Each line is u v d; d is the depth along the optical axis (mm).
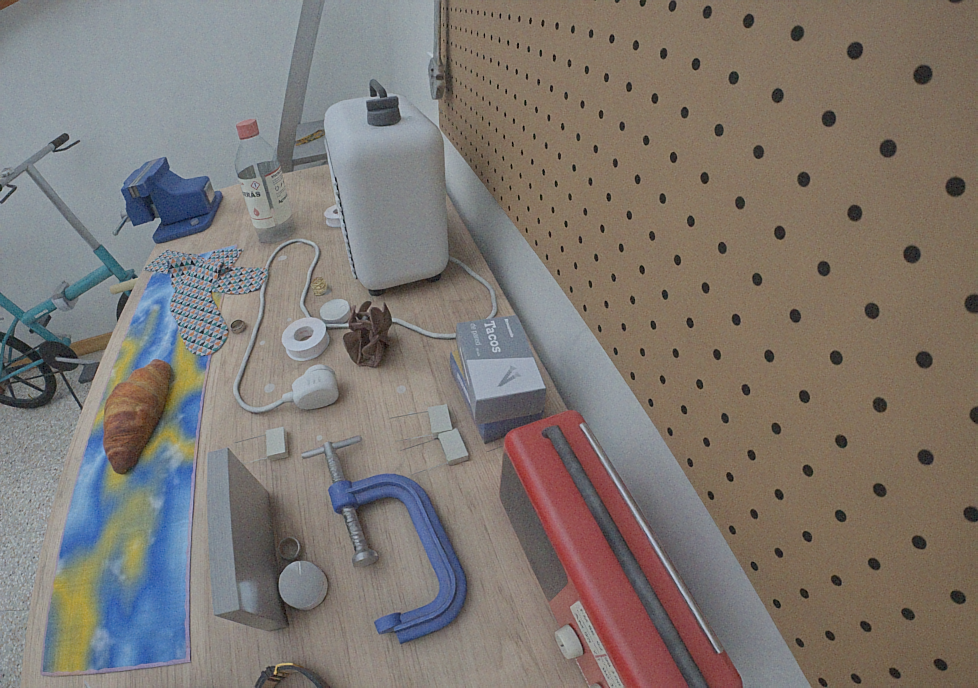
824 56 105
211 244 645
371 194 428
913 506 104
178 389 420
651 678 167
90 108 974
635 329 275
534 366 369
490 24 373
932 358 96
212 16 972
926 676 90
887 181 99
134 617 242
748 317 177
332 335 494
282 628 262
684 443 244
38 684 178
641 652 177
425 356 475
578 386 438
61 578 248
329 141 441
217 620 257
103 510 304
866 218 110
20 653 658
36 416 1277
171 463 352
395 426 408
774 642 199
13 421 1238
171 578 273
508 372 364
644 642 181
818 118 116
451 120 609
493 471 377
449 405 429
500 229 572
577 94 267
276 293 549
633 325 276
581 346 412
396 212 456
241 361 458
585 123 269
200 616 257
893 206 99
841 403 133
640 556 216
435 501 354
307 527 326
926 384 98
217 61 1076
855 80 98
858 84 98
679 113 184
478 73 445
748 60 135
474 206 673
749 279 171
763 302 166
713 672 166
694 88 169
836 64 102
